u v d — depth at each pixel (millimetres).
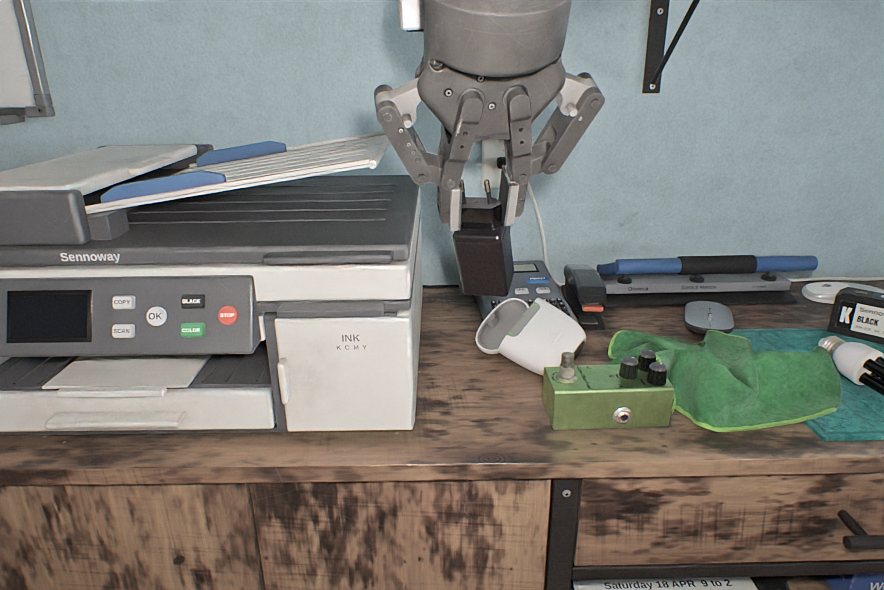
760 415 585
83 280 495
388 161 903
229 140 890
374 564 591
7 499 560
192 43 843
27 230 497
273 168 596
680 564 598
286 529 574
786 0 829
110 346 493
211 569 591
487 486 558
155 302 494
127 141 890
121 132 885
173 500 561
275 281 504
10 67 838
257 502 563
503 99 331
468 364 698
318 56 850
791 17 837
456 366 694
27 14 815
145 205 652
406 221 569
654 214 936
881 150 903
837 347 647
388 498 562
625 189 921
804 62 858
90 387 529
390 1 826
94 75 856
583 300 771
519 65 290
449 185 369
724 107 879
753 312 834
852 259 965
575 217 937
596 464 524
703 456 528
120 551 583
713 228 945
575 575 598
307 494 560
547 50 292
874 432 551
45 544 579
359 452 540
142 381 538
